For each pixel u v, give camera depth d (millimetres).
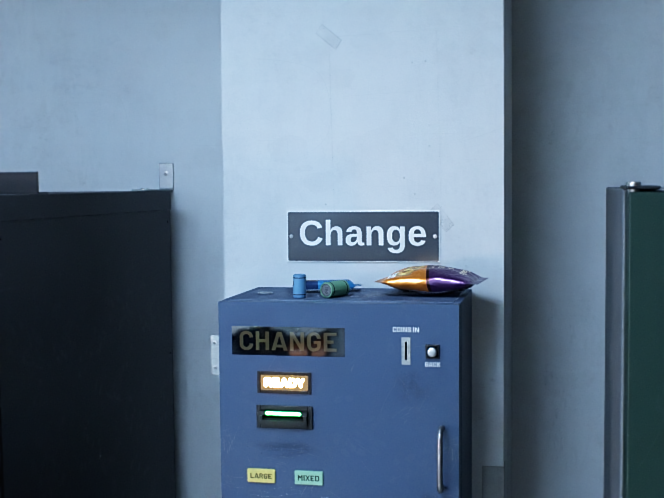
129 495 2207
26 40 2591
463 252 2028
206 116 2510
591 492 2382
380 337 1806
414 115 2031
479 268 2024
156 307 2355
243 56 2092
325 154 2071
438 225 2031
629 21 2303
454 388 1786
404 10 2022
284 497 1858
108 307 2102
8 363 1717
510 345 2321
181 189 2534
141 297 2269
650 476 1612
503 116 1997
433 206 2034
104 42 2551
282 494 1858
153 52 2527
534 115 2357
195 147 2520
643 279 1596
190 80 2513
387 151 2046
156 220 2353
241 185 2109
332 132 2065
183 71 2515
